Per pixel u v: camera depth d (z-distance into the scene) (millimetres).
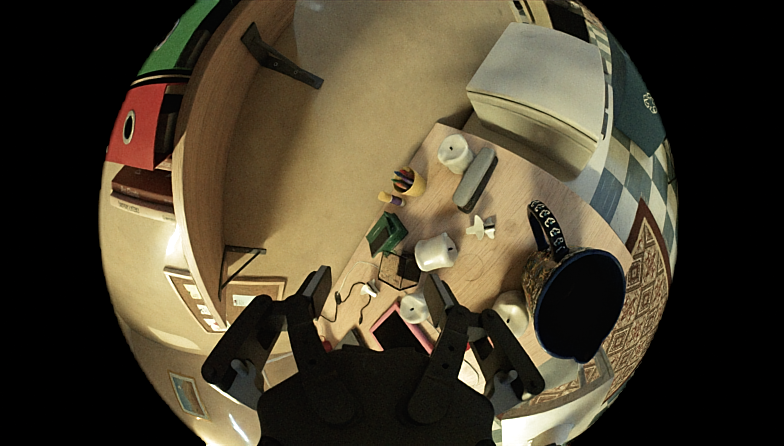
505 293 232
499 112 288
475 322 70
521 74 185
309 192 378
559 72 114
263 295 65
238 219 297
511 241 253
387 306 446
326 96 257
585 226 147
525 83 184
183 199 77
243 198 281
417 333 342
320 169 357
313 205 408
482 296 273
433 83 343
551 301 168
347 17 147
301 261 508
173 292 194
